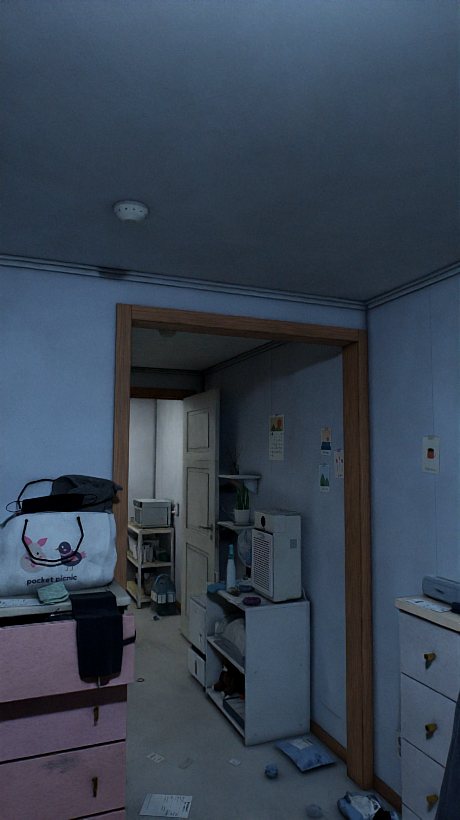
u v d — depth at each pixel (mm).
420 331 2306
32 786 1546
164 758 2715
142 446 6379
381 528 2501
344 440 2701
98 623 1554
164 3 886
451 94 1109
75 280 2143
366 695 2493
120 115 1186
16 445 2014
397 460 2415
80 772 1598
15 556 1681
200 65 1031
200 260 2084
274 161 1373
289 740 2816
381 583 2486
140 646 4314
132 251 1993
